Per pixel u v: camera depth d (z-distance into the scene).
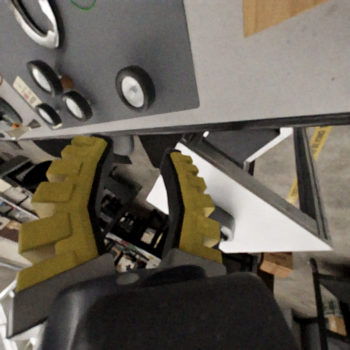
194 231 0.060
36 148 3.538
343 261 1.462
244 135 0.742
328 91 0.149
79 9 0.197
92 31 0.210
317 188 0.428
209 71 0.183
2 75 0.407
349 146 0.779
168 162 0.094
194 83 0.199
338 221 1.149
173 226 0.067
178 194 0.074
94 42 0.221
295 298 2.896
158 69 0.207
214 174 0.322
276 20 0.127
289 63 0.147
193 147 0.311
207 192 0.383
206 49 0.169
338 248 1.363
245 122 0.208
